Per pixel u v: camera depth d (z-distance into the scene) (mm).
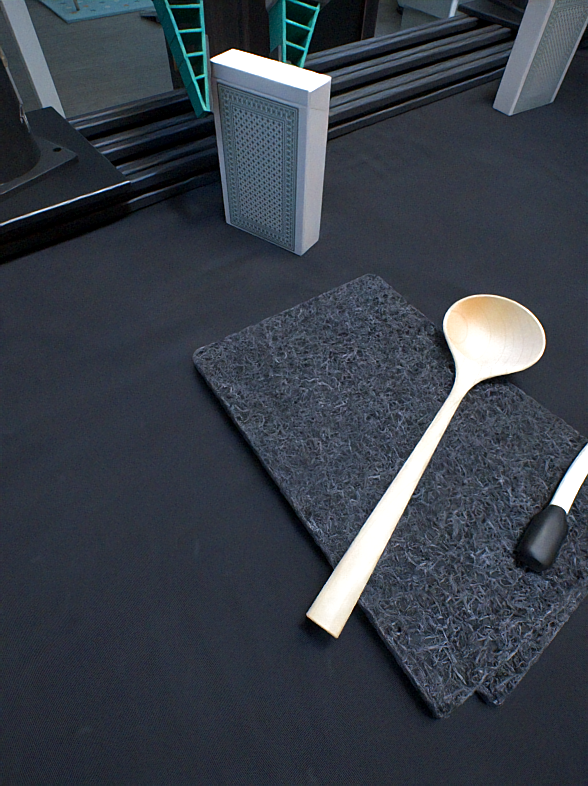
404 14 2599
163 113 357
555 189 330
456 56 460
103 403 210
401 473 170
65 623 156
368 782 133
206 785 132
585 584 155
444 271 272
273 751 137
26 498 182
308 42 233
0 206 256
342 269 271
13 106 252
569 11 353
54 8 2748
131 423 204
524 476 179
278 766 135
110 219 295
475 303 217
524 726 142
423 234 294
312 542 174
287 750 137
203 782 132
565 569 159
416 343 220
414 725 141
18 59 2300
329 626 140
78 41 2470
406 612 150
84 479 187
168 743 137
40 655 150
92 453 195
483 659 142
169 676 147
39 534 174
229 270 268
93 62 2300
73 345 230
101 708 142
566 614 156
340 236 290
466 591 153
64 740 137
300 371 210
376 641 155
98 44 2451
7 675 147
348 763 135
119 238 284
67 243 279
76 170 280
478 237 293
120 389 215
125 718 141
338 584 146
